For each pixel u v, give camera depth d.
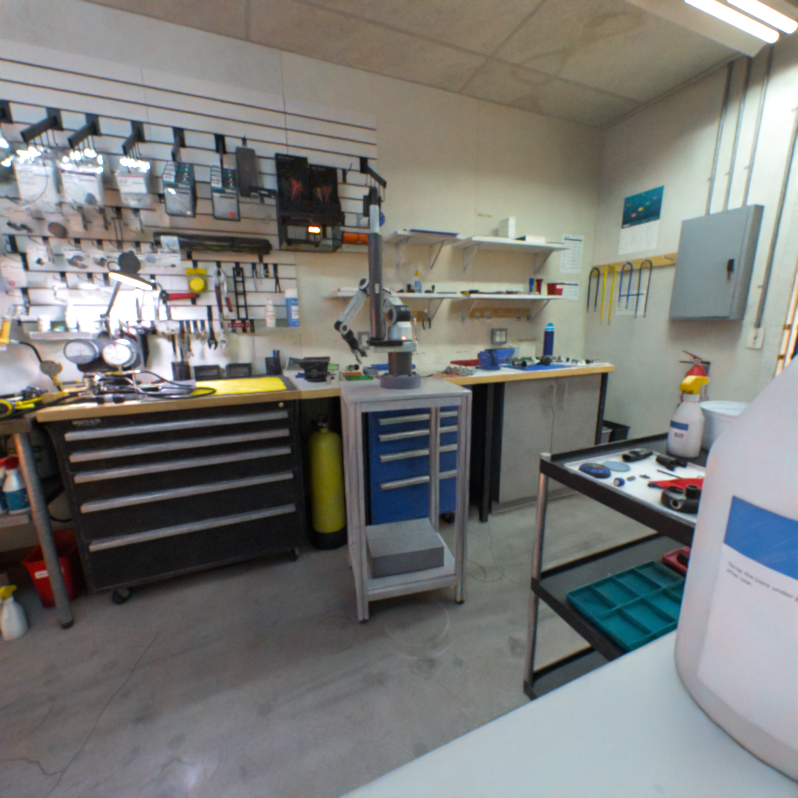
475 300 2.465
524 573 1.808
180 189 1.586
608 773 0.129
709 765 0.131
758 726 0.129
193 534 1.630
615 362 2.869
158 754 1.068
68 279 1.750
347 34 1.813
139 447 1.463
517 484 2.319
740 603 0.130
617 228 2.751
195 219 1.894
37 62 1.573
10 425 1.286
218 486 1.598
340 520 2.026
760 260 2.017
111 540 1.492
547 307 2.891
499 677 1.284
